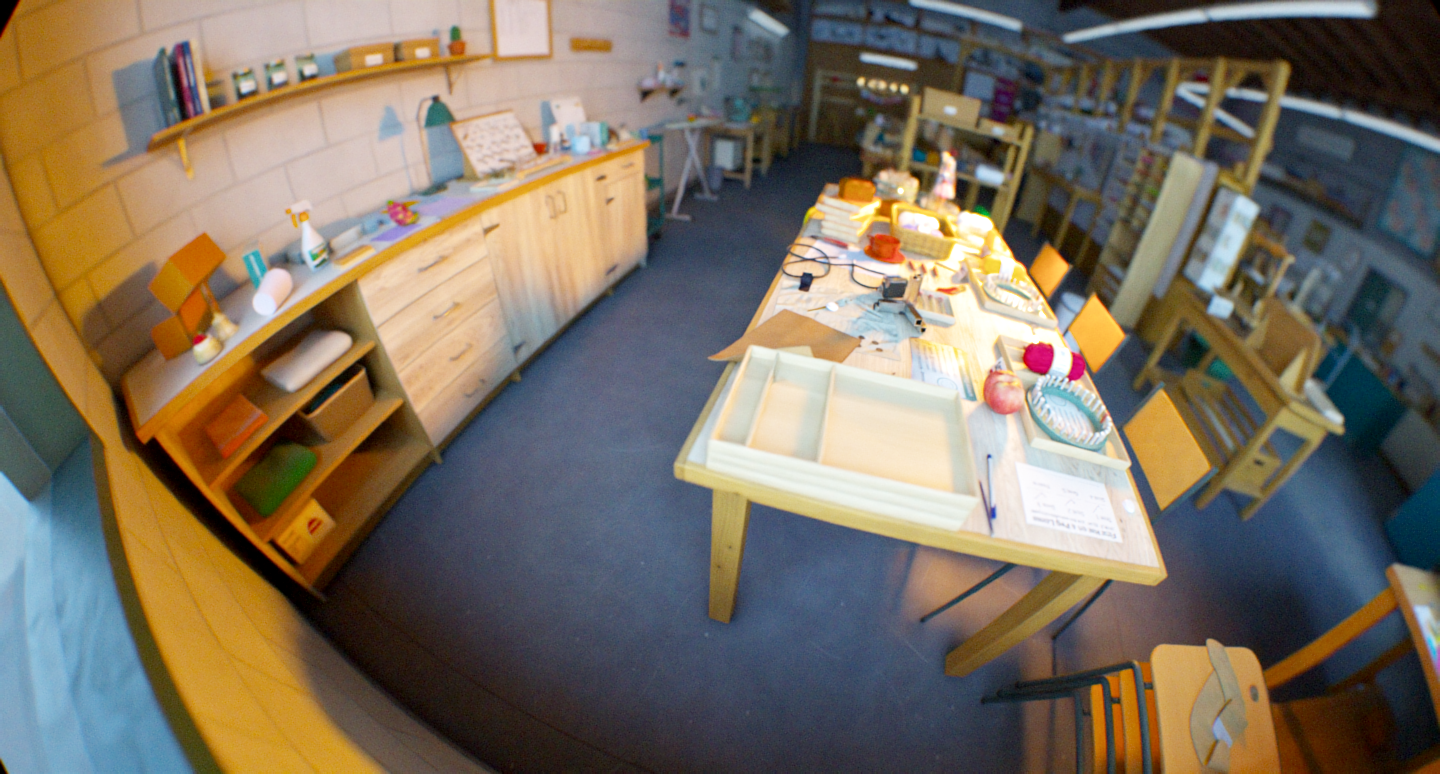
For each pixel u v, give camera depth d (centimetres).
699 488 154.8
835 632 115.3
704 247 327.6
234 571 61.9
